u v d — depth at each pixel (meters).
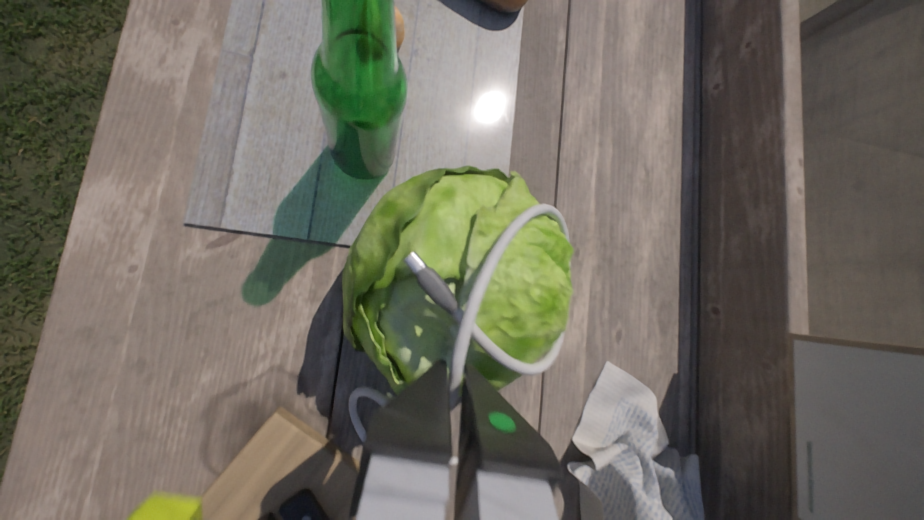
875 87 0.467
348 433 0.269
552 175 0.349
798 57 0.344
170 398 0.238
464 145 0.319
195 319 0.247
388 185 0.294
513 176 0.221
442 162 0.311
